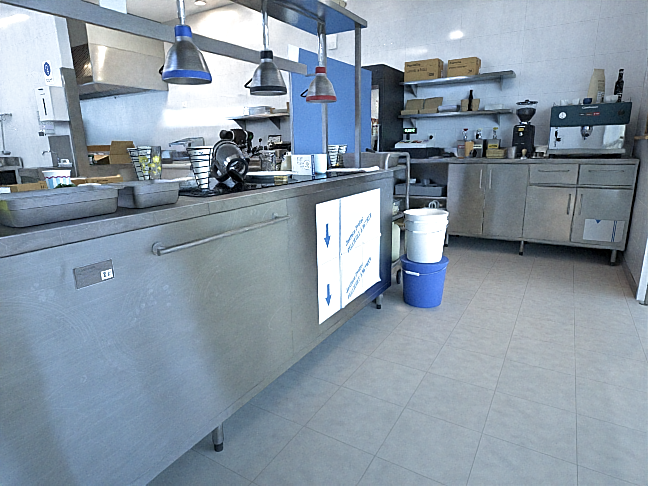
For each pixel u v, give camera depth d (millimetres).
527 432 1472
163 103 6674
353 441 1446
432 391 1727
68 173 1314
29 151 4277
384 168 2478
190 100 6334
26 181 3797
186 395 1188
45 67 3763
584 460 1338
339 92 3481
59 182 1292
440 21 4198
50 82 3773
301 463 1351
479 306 2606
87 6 1388
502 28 3921
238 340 1363
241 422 1558
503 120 4088
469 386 1757
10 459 805
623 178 3174
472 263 3530
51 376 855
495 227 3756
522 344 2109
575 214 3397
